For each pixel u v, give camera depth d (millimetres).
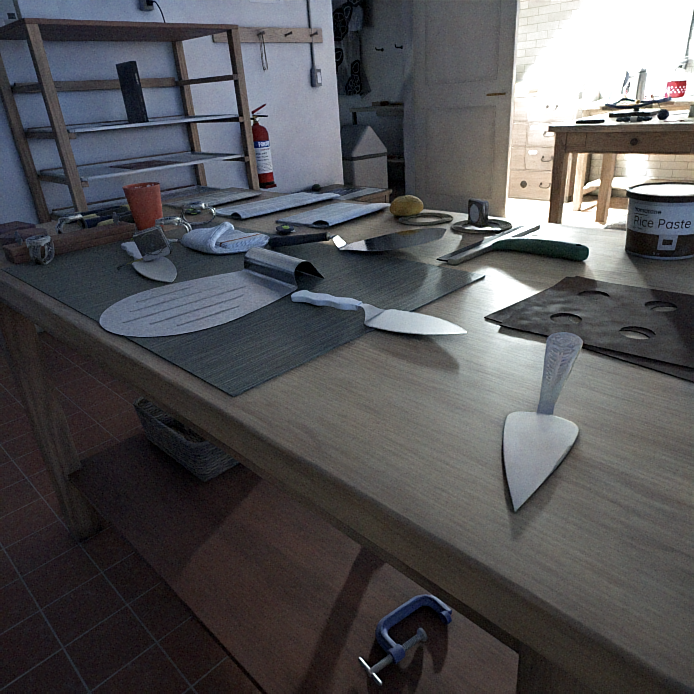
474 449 423
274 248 1011
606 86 5039
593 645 280
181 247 1064
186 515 1320
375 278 812
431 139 4740
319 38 3881
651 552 323
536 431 434
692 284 708
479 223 1031
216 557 1193
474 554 330
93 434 2086
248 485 1405
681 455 401
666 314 623
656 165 4973
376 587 1093
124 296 814
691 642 272
